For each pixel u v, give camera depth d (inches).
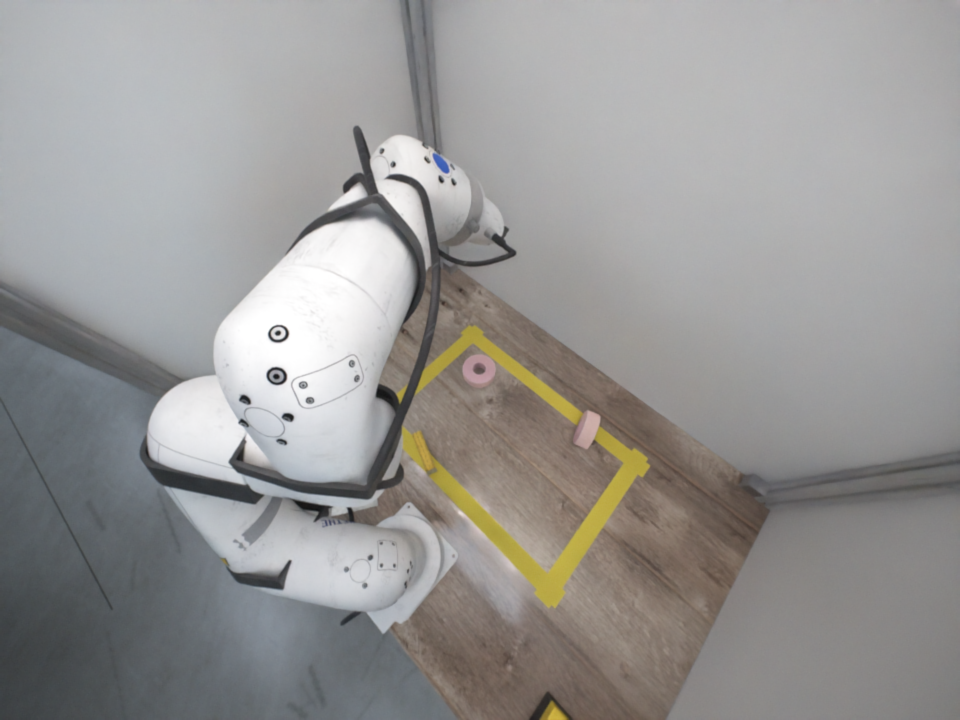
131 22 11.98
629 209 17.81
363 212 8.34
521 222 23.92
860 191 11.67
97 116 12.71
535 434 26.67
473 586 22.16
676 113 13.76
